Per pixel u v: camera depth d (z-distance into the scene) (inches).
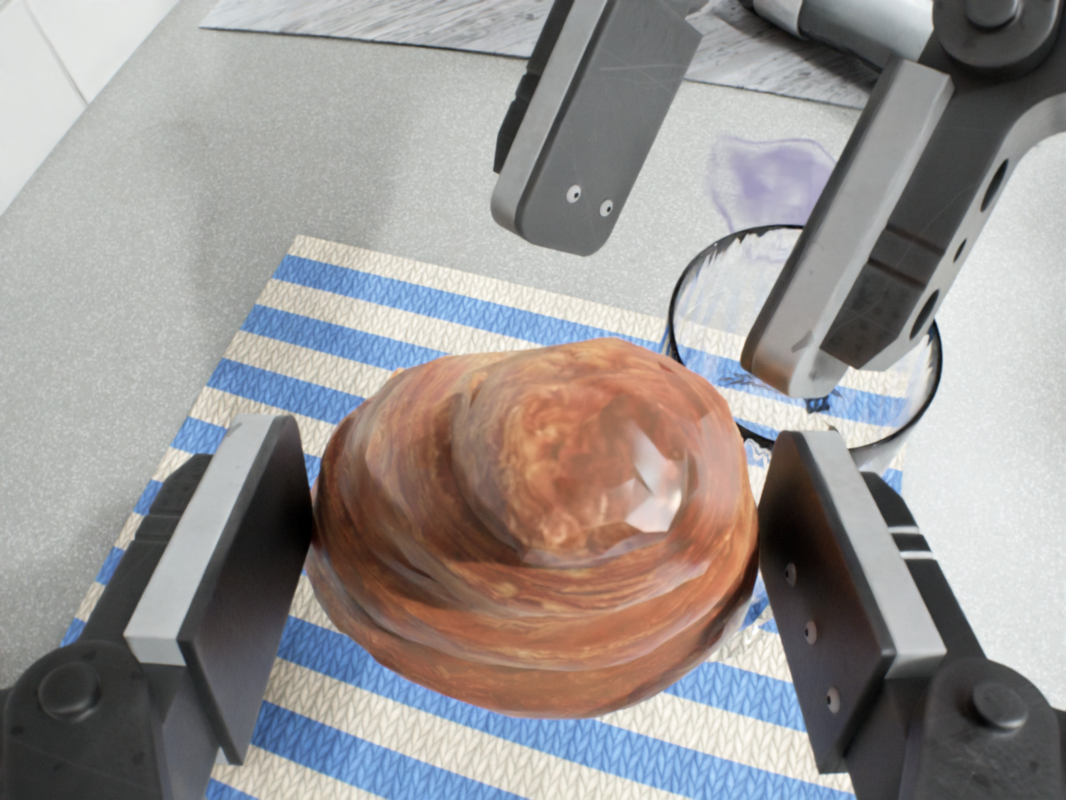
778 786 10.00
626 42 3.90
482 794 10.10
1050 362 13.47
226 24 19.66
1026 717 2.31
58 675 2.29
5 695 2.47
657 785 10.08
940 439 12.76
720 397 2.53
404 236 15.49
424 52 18.65
